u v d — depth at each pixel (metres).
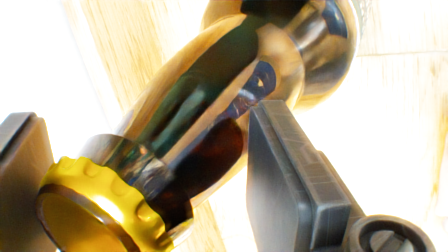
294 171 0.059
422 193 0.285
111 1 0.276
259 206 0.078
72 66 0.270
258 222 0.080
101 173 0.061
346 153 0.298
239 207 0.387
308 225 0.052
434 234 0.299
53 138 0.255
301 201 0.052
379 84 0.257
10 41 0.224
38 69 0.244
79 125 0.277
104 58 0.271
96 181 0.060
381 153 0.284
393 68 0.247
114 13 0.279
